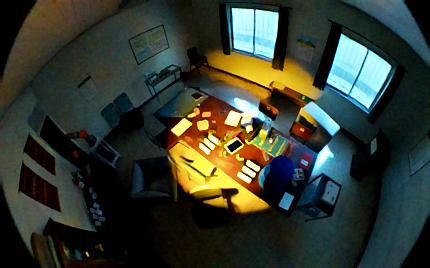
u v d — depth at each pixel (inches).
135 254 47.80
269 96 151.75
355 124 97.54
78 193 57.61
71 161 71.64
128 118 127.44
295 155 76.02
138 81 139.39
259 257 64.64
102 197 63.17
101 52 86.49
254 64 146.12
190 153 117.15
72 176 62.22
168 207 90.55
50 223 13.71
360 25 43.03
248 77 165.85
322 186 60.25
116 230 58.74
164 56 148.80
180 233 78.68
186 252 69.98
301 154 75.85
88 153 116.81
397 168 49.10
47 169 35.98
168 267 58.20
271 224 77.97
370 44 45.87
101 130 124.99
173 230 79.95
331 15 56.37
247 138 79.34
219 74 186.51
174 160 114.17
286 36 94.49
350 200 73.29
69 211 37.38
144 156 118.32
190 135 91.32
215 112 101.64
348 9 41.71
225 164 77.47
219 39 150.11
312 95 120.70
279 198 62.85
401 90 38.30
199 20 143.45
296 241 66.86
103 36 78.71
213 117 98.91
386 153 49.66
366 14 32.16
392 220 28.37
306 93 124.65
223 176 103.12
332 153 102.23
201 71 196.41
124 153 121.71
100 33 74.30
